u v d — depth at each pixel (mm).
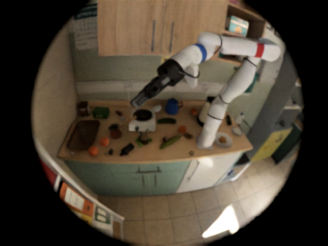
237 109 1415
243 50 389
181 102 1097
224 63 1040
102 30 519
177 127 972
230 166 1097
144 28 557
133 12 494
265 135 1367
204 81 1132
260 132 1463
